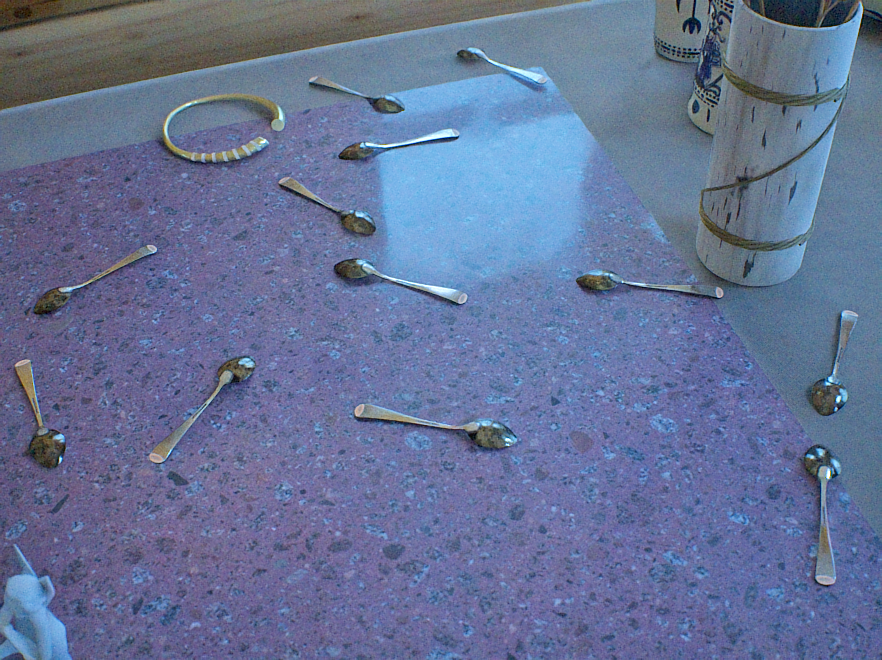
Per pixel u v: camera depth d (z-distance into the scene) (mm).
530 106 1223
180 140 1198
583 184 1112
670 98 1233
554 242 1045
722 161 933
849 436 860
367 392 910
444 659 727
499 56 1313
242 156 1160
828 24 887
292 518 818
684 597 755
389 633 743
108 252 1058
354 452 863
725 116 907
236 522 816
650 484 829
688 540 790
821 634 727
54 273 1038
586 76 1273
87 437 883
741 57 858
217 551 797
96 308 998
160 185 1137
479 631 742
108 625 753
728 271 992
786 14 904
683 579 766
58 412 904
